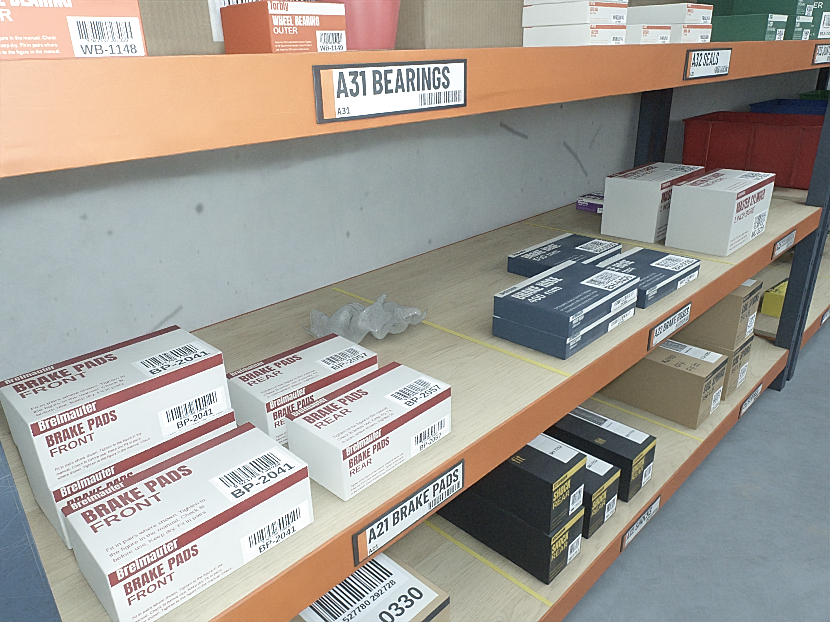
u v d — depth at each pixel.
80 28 0.321
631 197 1.276
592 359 0.808
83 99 0.302
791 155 1.686
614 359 0.842
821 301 1.963
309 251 1.078
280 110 0.380
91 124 0.307
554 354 0.816
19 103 0.283
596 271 0.934
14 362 0.787
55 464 0.494
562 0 0.664
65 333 0.822
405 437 0.605
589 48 0.606
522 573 0.977
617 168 1.804
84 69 0.299
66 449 0.497
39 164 0.295
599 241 1.187
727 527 1.237
